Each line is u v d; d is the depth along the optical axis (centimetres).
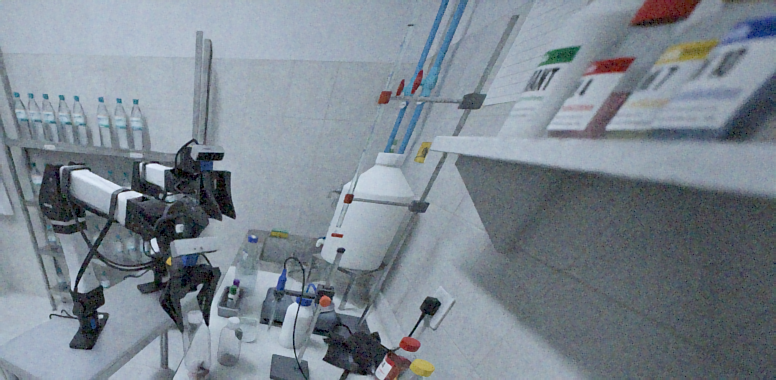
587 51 36.4
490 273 58.6
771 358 25.1
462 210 72.2
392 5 117.8
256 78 142.2
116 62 153.8
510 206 50.9
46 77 167.0
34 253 246.6
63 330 91.2
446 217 78.4
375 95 134.2
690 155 18.3
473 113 76.8
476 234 65.2
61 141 185.7
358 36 125.2
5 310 252.9
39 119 173.1
